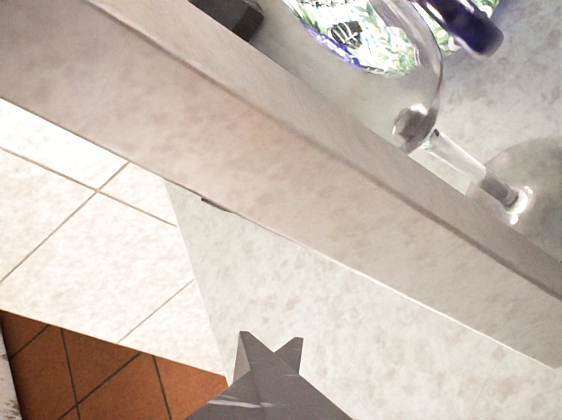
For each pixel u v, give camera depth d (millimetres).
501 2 426
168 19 185
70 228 727
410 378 390
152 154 196
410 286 270
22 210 695
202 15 204
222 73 190
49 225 717
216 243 491
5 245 717
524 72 406
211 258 489
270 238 468
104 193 710
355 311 419
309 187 221
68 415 2038
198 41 191
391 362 398
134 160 196
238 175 210
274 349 441
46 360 2153
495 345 370
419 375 388
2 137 637
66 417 2040
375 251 251
